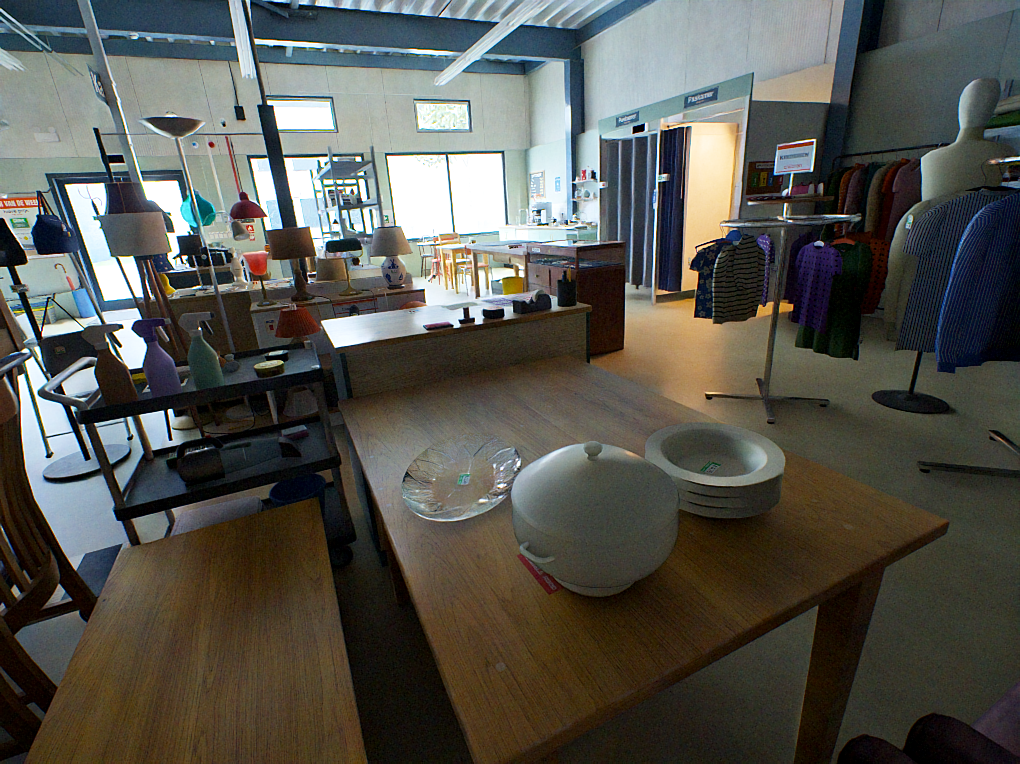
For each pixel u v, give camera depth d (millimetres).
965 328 1832
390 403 1473
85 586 1559
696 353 4246
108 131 7824
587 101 8720
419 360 1727
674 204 5611
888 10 4523
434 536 856
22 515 1362
